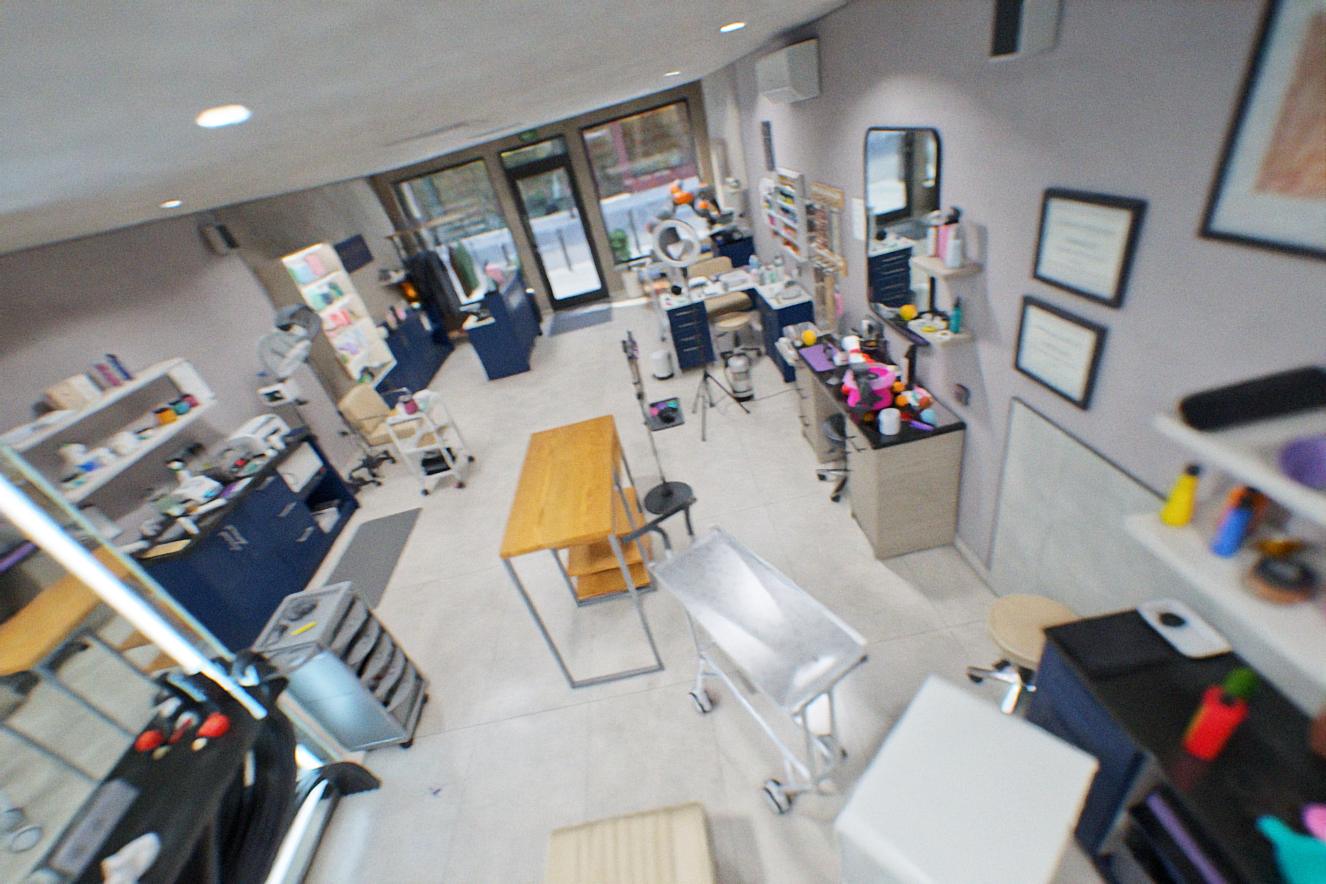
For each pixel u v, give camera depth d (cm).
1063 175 163.8
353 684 240.0
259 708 198.7
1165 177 133.0
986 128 192.7
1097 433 175.0
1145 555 166.1
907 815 124.5
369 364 646.1
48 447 305.4
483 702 284.2
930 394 280.2
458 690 294.6
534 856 216.7
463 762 258.3
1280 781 119.5
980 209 206.8
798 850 197.1
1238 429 112.6
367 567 411.2
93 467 311.7
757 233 606.7
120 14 56.2
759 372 527.6
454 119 285.0
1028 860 112.8
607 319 789.0
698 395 467.8
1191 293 133.5
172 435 380.6
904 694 234.7
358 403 507.8
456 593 362.3
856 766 215.6
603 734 253.0
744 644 169.4
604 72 266.1
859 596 282.6
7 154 98.1
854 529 323.2
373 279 708.7
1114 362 161.6
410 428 506.0
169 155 146.9
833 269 386.6
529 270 852.8
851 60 282.7
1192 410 114.9
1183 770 125.3
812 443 388.7
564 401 582.6
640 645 290.3
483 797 241.8
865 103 278.7
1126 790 146.7
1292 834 107.7
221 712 201.7
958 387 249.9
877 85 262.1
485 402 635.2
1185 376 140.2
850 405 290.0
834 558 308.2
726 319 535.0
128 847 159.9
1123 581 177.8
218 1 59.9
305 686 239.2
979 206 207.0
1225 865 122.4
